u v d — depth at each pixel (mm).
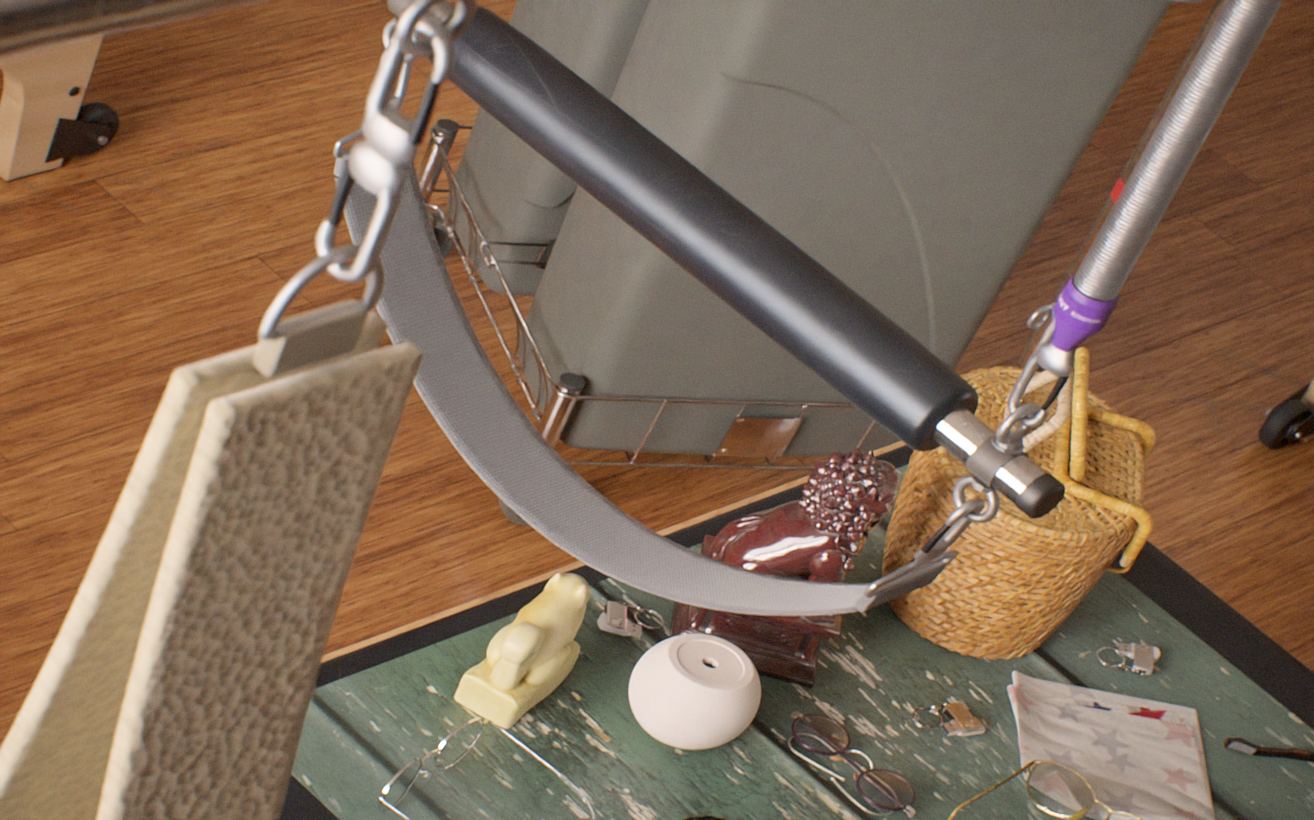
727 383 4088
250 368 1240
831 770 3007
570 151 2119
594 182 2113
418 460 4203
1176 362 4818
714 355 4049
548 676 2929
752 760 2989
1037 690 3161
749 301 2058
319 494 1287
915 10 3735
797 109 3807
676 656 2931
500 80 2143
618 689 3011
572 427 4094
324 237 1218
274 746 1374
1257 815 3116
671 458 4342
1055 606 3132
